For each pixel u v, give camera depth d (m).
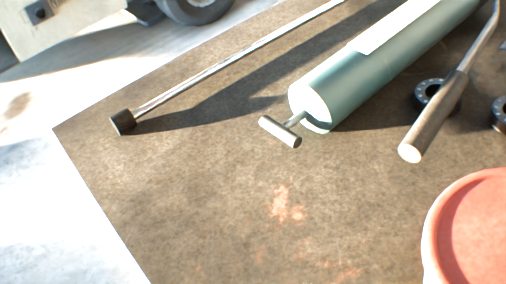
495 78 0.484
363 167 0.431
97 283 1.450
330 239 0.384
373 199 0.404
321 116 0.438
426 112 0.418
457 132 0.441
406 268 0.353
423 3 0.503
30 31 1.939
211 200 0.434
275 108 0.508
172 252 0.400
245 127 0.495
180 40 2.383
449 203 0.292
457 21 0.524
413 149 0.395
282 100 0.515
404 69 0.496
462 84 0.440
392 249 0.367
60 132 0.543
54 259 1.542
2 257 1.582
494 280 0.250
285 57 0.570
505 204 0.283
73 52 2.503
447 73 0.503
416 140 0.397
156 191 0.453
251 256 0.385
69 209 1.694
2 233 1.662
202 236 0.407
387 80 0.476
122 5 2.138
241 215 0.416
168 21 2.547
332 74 0.444
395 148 0.440
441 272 0.258
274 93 0.526
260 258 0.382
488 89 0.475
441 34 0.511
